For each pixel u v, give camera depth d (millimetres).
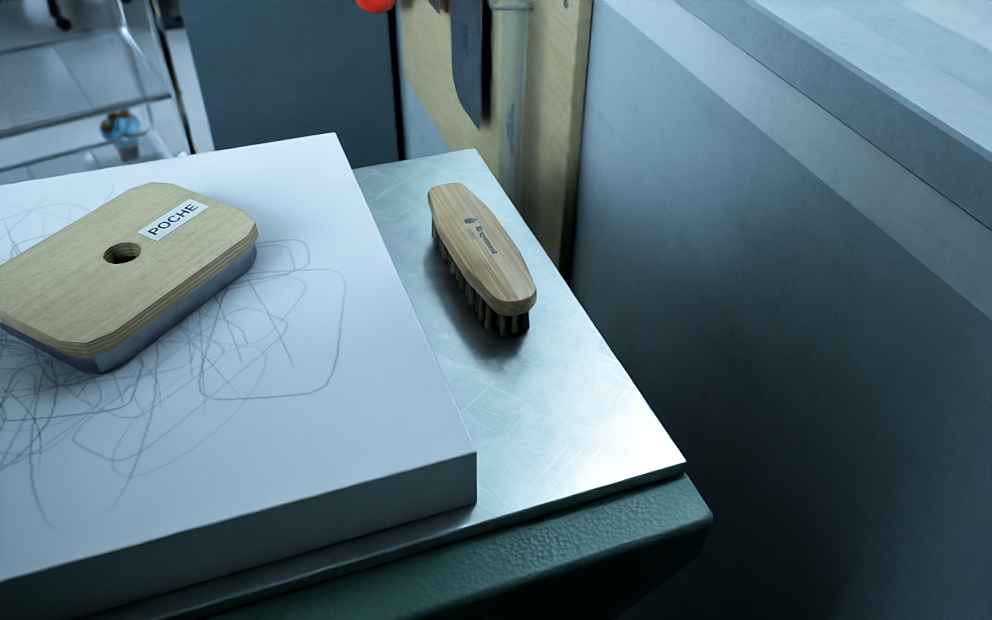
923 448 583
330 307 583
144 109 2354
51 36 3338
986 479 536
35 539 440
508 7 1009
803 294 672
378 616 477
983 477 538
